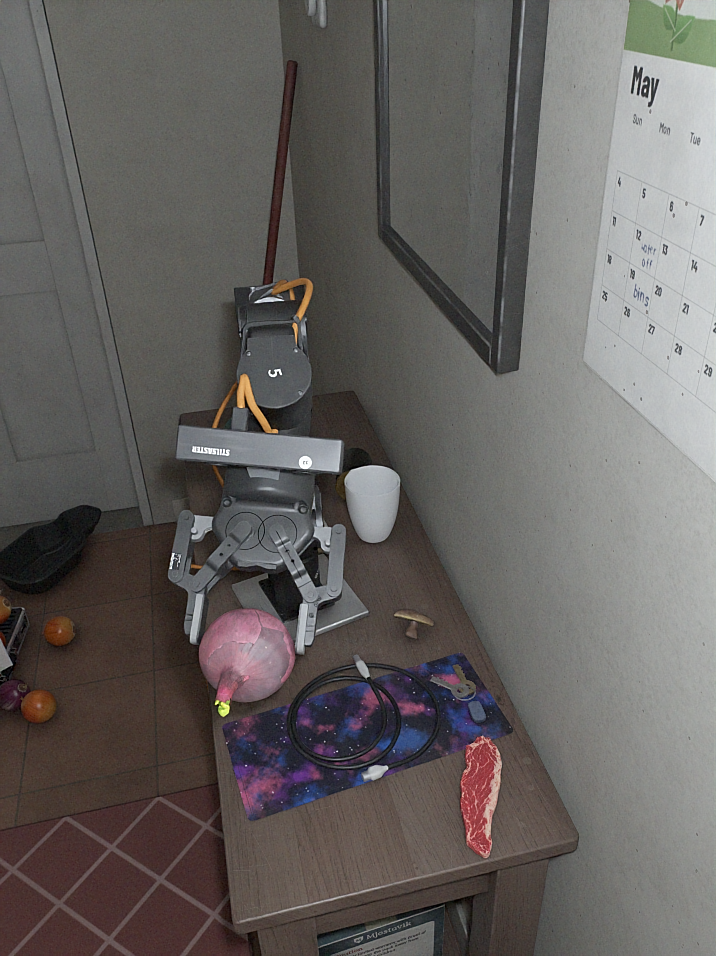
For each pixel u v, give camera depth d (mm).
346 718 975
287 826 859
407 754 929
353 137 1418
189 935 1551
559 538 813
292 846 840
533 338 801
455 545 1182
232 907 789
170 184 2131
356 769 914
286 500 654
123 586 2420
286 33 1925
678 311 550
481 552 1067
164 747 1927
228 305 2341
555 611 852
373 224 1372
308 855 831
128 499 2731
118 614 2319
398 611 1074
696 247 520
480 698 994
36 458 2588
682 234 532
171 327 2336
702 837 632
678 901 685
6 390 2450
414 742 942
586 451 725
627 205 591
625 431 653
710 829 619
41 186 2164
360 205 1445
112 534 2639
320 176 1778
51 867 1676
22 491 2625
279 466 603
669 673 643
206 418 1611
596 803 823
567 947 974
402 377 1337
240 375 618
